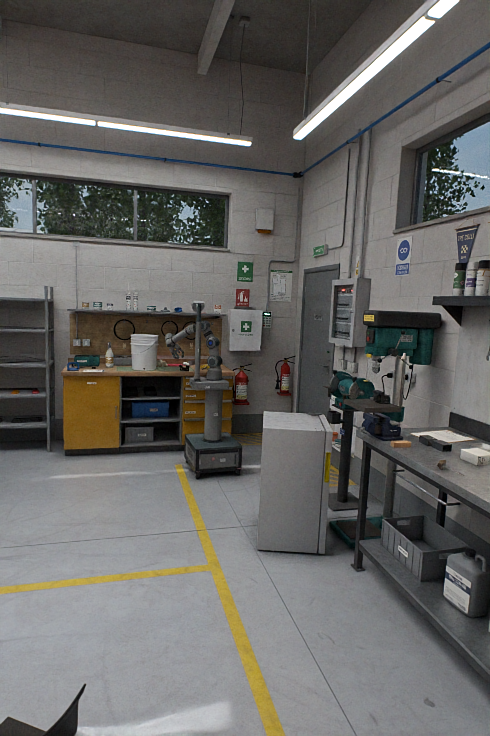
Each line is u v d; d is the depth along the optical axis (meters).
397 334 3.172
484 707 1.957
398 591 2.741
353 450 4.477
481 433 2.774
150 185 5.314
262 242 5.695
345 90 2.782
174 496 3.951
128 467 4.592
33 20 4.689
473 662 1.987
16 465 4.523
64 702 1.899
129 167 5.187
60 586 2.658
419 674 2.120
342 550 3.180
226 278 5.643
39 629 2.309
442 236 3.264
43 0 4.366
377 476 4.069
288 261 5.791
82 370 4.800
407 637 2.358
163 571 2.847
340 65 4.781
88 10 4.490
